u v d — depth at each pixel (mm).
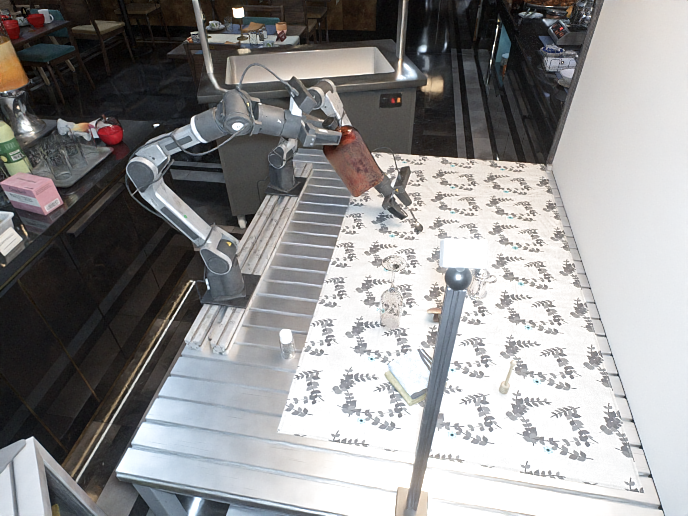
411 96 2578
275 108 931
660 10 1060
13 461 966
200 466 924
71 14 4978
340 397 1039
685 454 800
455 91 4783
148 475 912
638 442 947
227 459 934
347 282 1329
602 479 890
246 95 914
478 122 4191
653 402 917
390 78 2493
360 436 966
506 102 3447
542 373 1079
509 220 1549
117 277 1940
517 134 2978
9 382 1441
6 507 881
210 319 1175
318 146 2680
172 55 3448
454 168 1823
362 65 3015
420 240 1473
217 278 1184
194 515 1663
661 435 877
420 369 1063
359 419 996
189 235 1106
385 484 891
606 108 1319
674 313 877
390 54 2817
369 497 873
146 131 2059
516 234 1489
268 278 1349
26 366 1502
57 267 1598
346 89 2443
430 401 604
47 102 4737
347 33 6345
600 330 1177
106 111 4530
